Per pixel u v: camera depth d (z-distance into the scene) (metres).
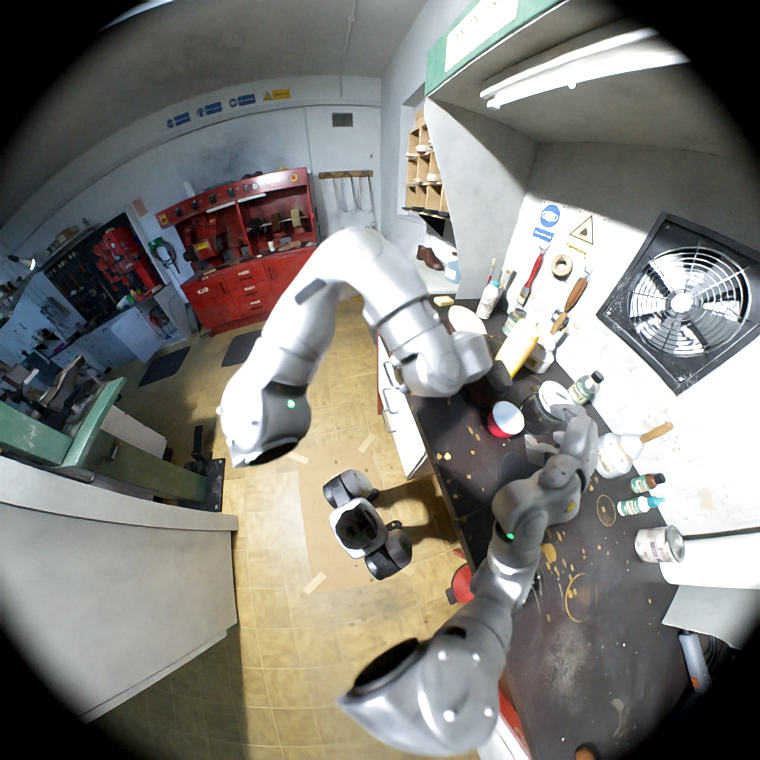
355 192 1.754
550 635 0.120
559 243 0.384
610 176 0.165
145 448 0.858
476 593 0.156
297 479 1.113
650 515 0.188
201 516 0.642
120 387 0.461
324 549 0.855
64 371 0.267
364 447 1.260
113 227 0.794
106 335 1.395
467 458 0.345
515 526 0.136
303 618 0.597
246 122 0.809
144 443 0.859
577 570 0.177
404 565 0.363
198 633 0.307
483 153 0.311
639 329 0.263
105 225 0.782
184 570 0.432
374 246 0.146
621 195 0.167
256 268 1.691
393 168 1.305
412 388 0.196
